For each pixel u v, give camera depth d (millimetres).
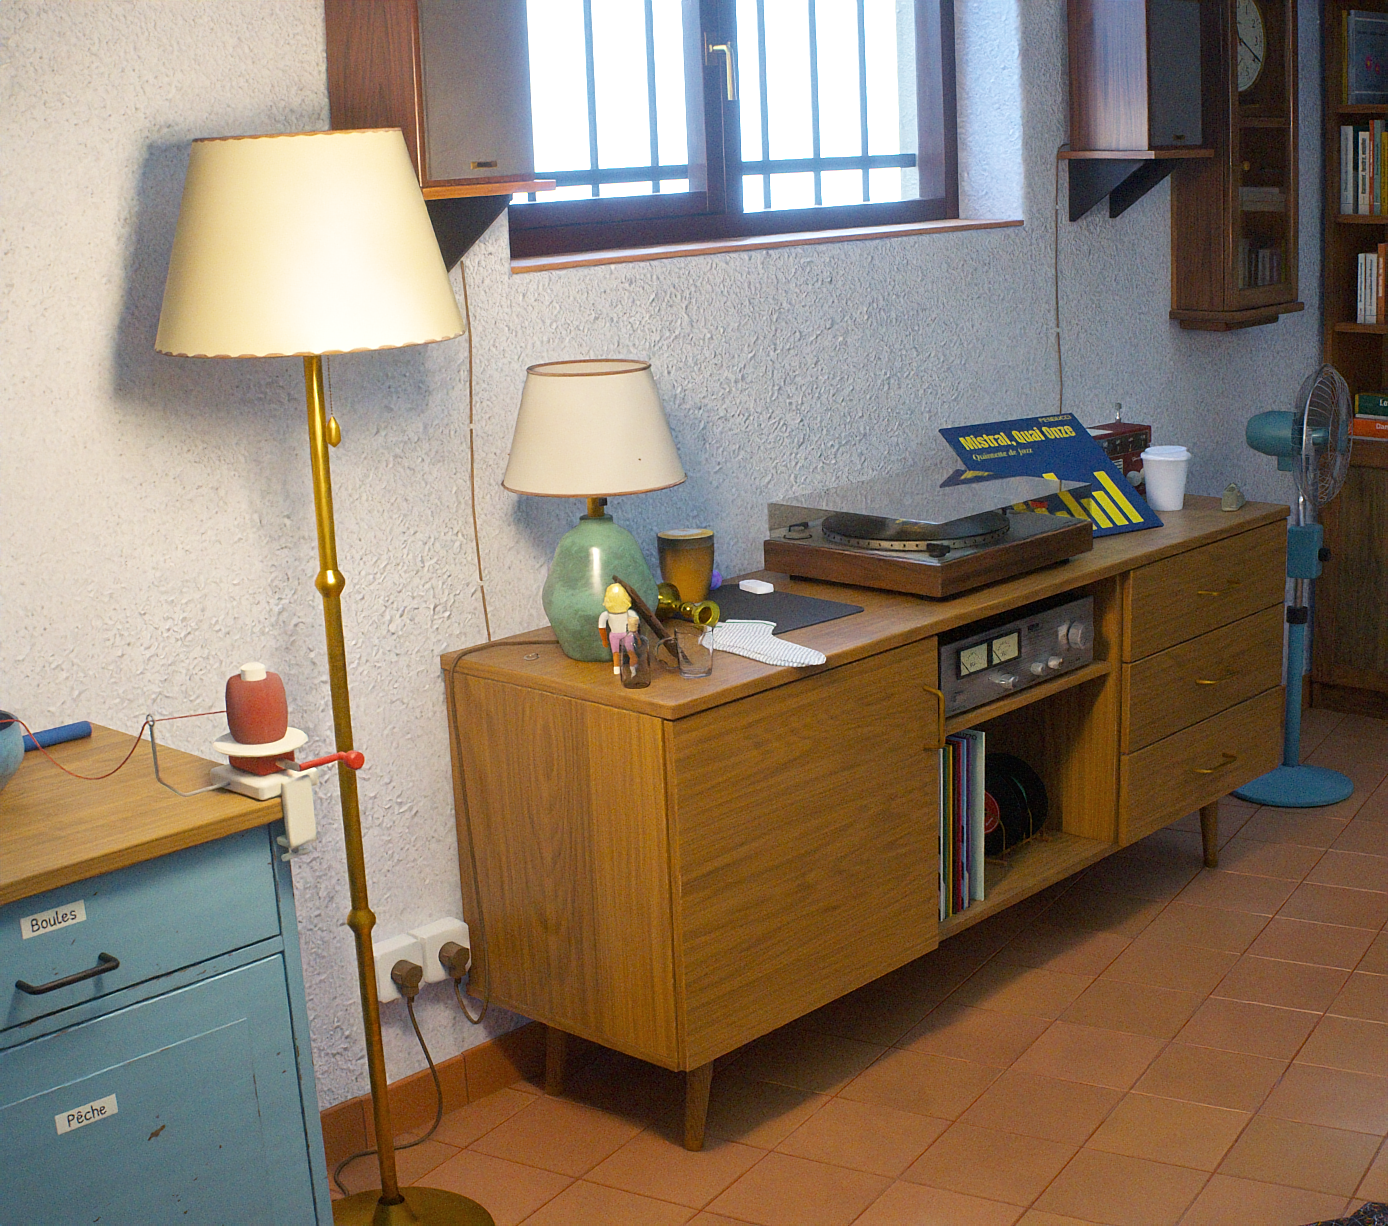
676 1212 2831
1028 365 4013
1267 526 3854
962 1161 2943
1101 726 3600
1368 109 4686
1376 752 4747
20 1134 2074
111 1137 2159
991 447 3739
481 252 2966
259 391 2722
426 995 3097
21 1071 2071
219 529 2708
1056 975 3587
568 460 2795
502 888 3022
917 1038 3361
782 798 2904
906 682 3078
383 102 2635
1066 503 3689
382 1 2596
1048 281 4024
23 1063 2071
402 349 2888
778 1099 3165
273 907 2286
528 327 3054
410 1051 3088
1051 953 3685
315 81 2708
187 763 2383
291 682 2831
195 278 2325
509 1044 3226
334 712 2572
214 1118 2258
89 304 2514
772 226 3640
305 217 2288
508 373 3039
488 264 2979
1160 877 4029
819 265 3514
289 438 2769
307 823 2266
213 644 2727
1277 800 4401
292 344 2286
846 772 3003
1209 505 3925
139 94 2517
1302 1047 3253
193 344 2321
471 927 3092
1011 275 3929
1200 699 3756
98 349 2534
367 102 2656
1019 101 3887
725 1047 2895
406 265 2351
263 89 2651
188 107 2572
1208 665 3759
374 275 2319
